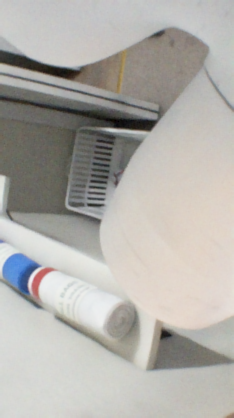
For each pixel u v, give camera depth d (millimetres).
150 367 659
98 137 2048
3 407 491
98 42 200
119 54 2188
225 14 156
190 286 210
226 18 157
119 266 233
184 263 204
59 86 1630
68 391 559
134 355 671
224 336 844
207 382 639
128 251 225
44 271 771
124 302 652
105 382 600
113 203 242
